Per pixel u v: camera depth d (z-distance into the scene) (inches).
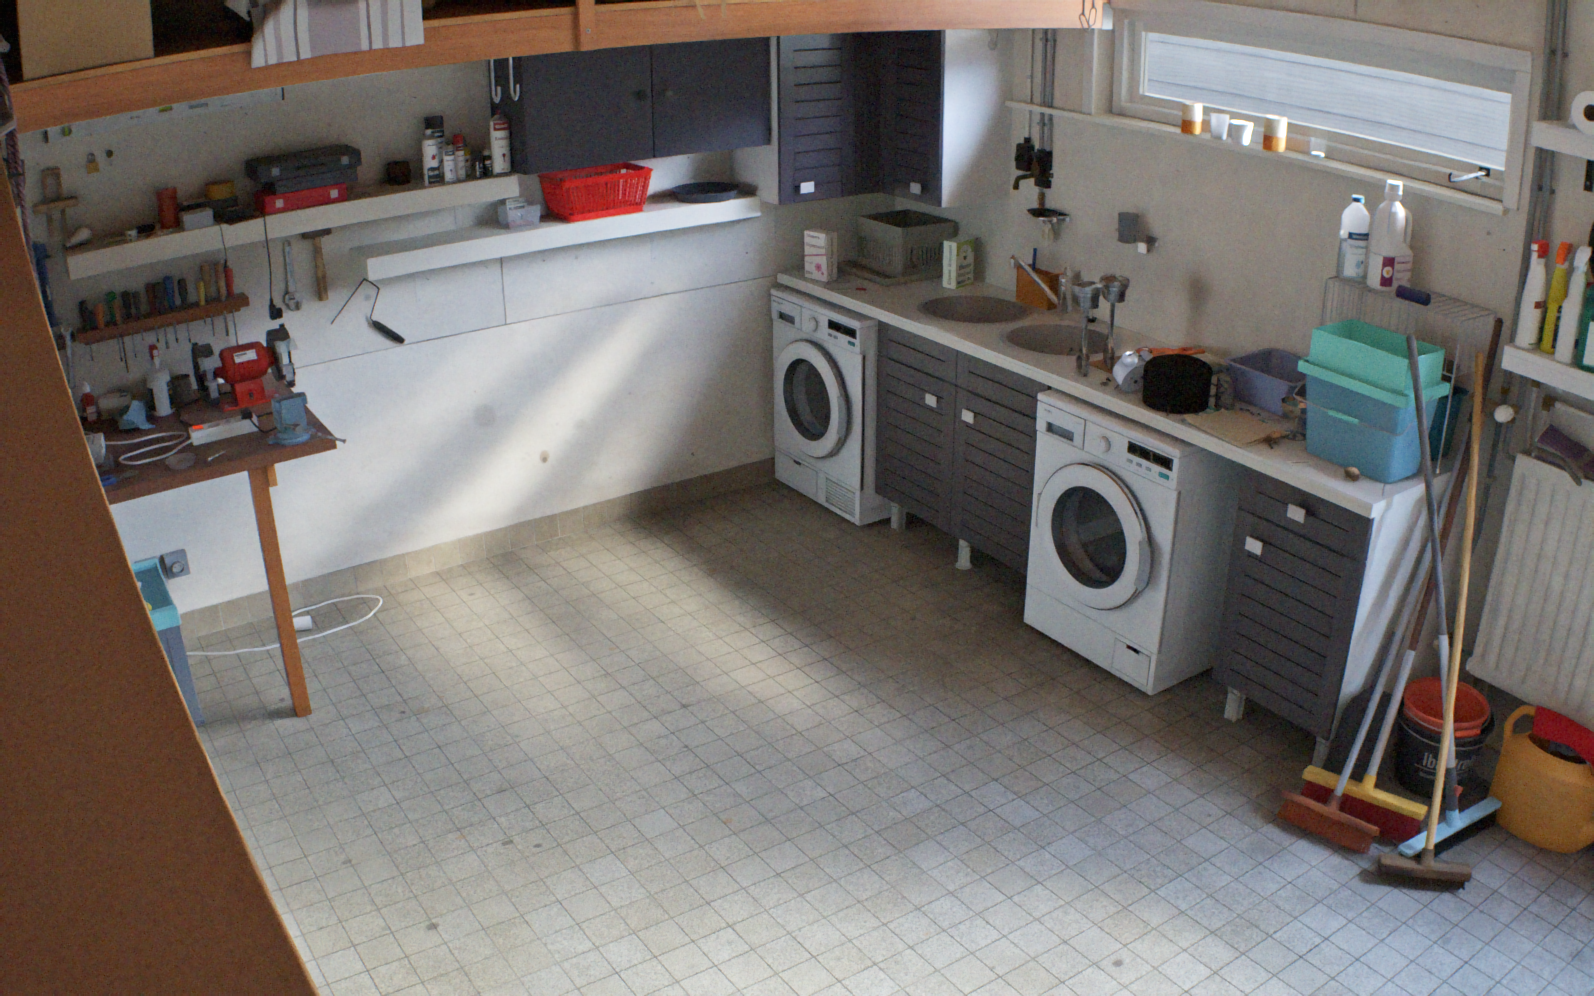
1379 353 131.19
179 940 6.68
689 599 188.53
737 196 195.71
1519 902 125.19
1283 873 132.50
